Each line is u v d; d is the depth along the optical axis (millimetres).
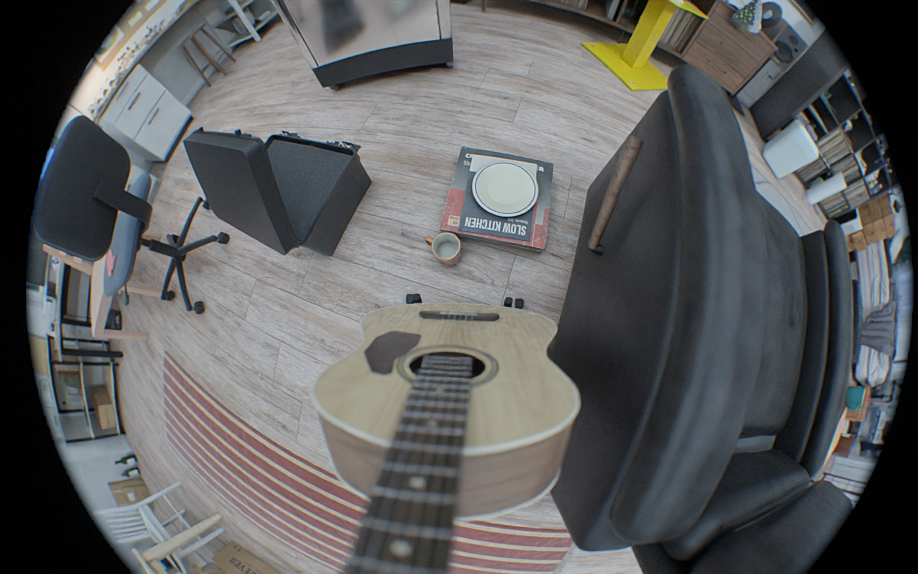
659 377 248
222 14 732
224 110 1011
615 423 285
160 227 898
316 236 694
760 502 133
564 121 900
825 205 781
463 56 972
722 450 151
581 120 902
